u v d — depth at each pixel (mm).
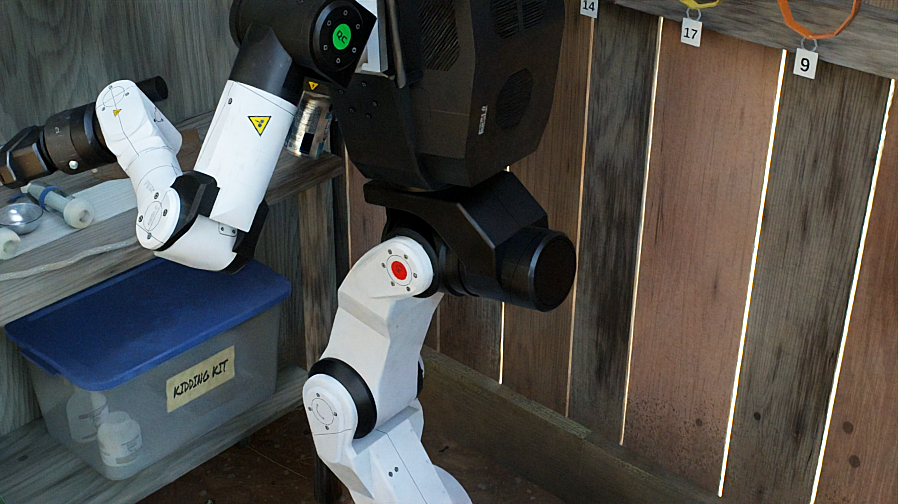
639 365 2497
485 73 1577
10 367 2378
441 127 1626
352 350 2000
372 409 2012
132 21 2321
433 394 2916
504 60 1601
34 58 2194
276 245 2811
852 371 2165
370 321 1927
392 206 1792
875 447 2190
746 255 2225
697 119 2189
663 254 2351
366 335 1963
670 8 2096
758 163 2138
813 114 2033
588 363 2590
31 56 2188
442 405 2908
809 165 2072
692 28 2007
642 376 2502
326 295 2481
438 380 2884
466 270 1748
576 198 2446
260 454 2874
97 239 2059
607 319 2508
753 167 2148
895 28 1847
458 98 1588
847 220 2062
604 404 2603
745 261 2231
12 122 2204
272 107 1509
